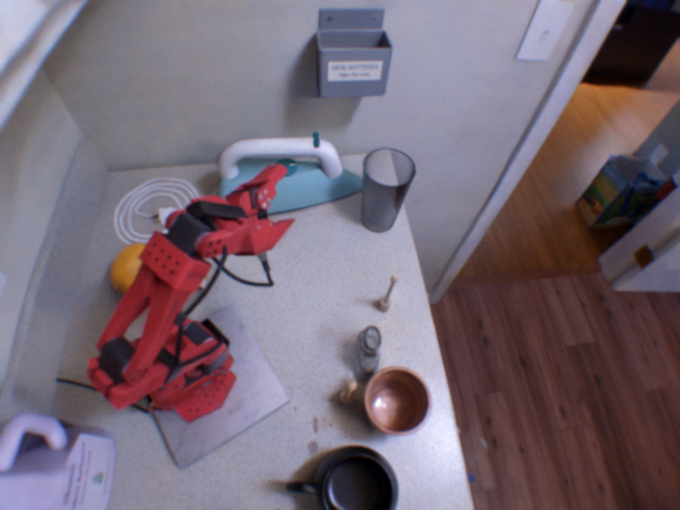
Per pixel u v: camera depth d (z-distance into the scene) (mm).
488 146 831
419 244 1183
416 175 897
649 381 1420
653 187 1671
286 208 696
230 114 691
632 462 1245
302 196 685
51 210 577
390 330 594
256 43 576
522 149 825
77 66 558
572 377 1437
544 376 1440
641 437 1295
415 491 470
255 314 601
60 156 606
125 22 512
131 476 464
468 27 580
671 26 2274
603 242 1809
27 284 505
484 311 1592
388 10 548
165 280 301
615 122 2369
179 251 303
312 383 546
